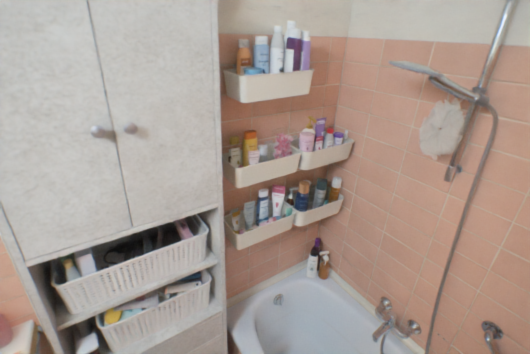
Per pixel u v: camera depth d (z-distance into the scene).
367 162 1.352
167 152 0.818
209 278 1.183
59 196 0.705
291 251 1.689
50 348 1.251
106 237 0.812
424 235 1.192
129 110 0.719
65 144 0.670
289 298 1.703
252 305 1.535
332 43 1.260
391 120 1.205
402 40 1.094
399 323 1.402
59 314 0.900
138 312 1.052
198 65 0.773
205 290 1.177
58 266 0.950
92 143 0.701
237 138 1.105
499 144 0.912
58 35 0.589
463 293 1.110
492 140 0.883
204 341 1.240
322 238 1.755
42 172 0.665
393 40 1.123
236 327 1.418
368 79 1.253
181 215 0.926
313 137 1.218
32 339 1.096
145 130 0.760
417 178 1.164
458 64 0.957
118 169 0.759
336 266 1.703
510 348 1.014
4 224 0.661
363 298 1.568
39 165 0.657
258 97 0.976
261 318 1.593
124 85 0.691
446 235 1.116
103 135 0.682
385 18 1.138
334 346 1.678
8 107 0.588
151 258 0.972
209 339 1.254
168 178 0.851
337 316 1.622
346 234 1.574
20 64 0.573
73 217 0.742
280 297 1.631
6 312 1.091
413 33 1.063
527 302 0.941
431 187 1.125
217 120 0.867
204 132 0.859
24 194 0.662
